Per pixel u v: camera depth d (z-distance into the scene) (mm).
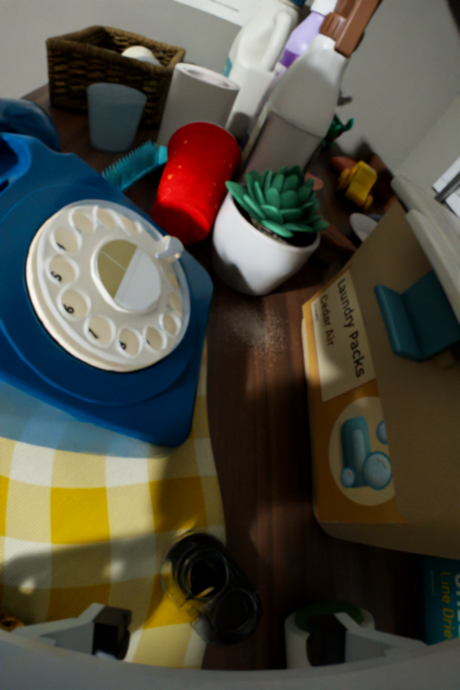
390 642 54
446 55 381
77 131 284
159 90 298
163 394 125
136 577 113
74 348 93
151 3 348
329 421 163
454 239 118
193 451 158
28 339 82
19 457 120
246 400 190
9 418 96
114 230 123
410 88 451
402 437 113
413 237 131
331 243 284
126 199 140
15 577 92
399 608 144
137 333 118
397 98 474
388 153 584
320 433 167
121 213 132
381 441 125
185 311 152
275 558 141
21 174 93
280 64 254
